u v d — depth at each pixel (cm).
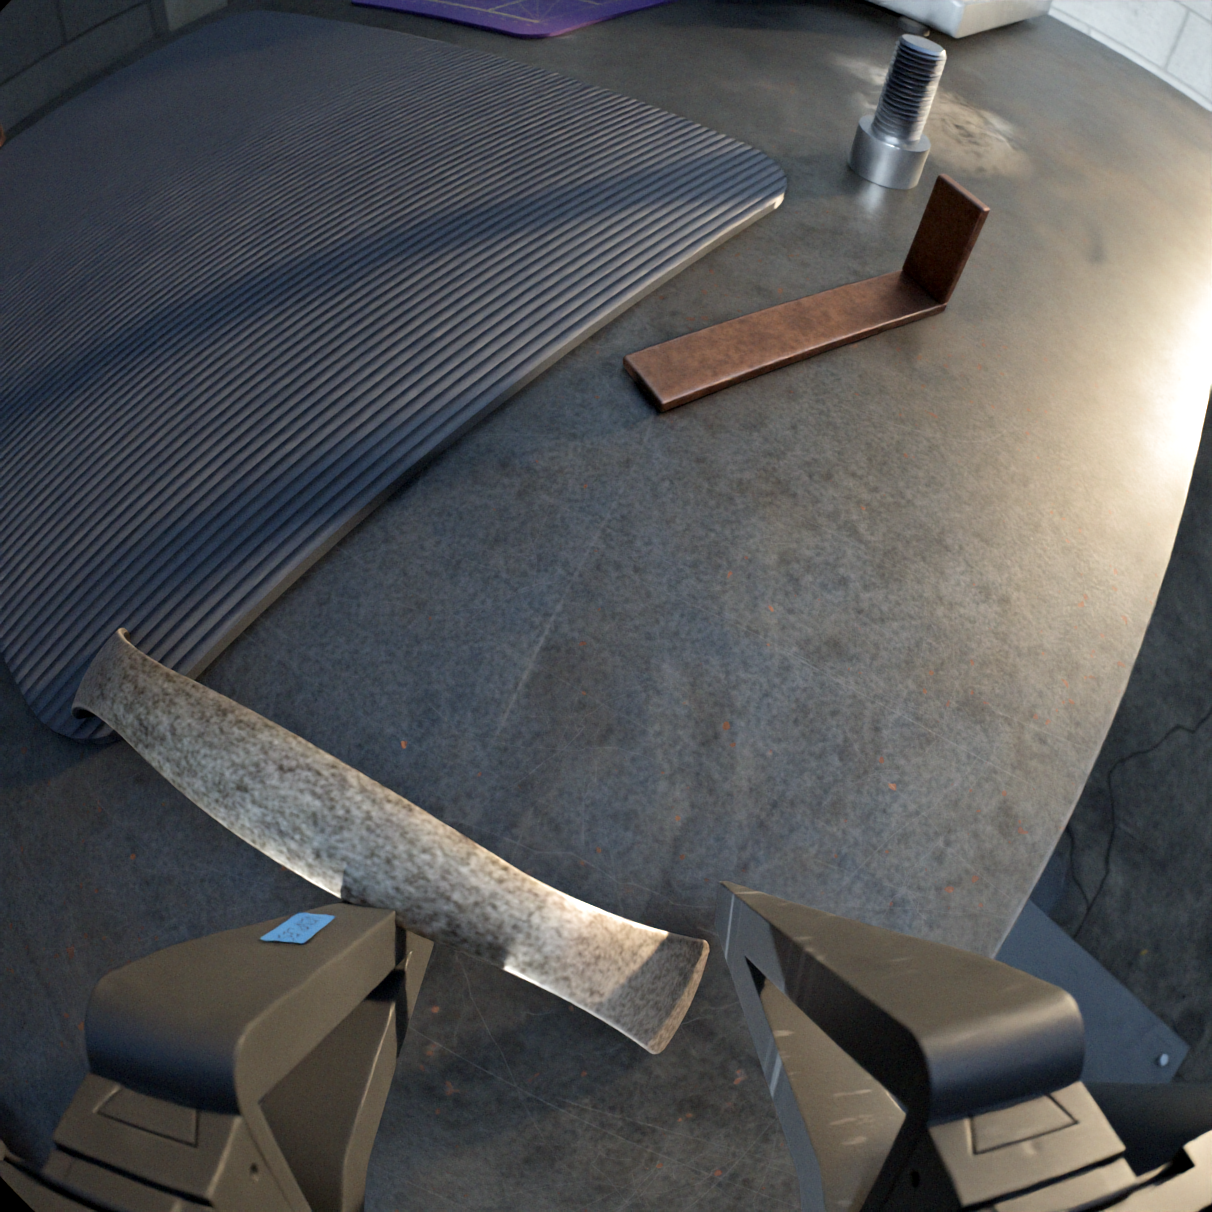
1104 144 34.6
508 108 27.0
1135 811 100.0
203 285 20.9
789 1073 9.6
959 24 36.1
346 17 34.4
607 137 26.0
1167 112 43.0
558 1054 12.7
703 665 16.7
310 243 22.0
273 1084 6.2
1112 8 114.0
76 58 91.9
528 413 19.5
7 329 19.9
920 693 16.8
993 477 20.0
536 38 32.1
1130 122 38.5
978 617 17.9
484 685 16.1
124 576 15.9
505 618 16.8
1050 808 15.7
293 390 18.9
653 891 14.4
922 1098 6.1
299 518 17.1
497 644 16.5
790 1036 10.3
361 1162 8.1
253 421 18.3
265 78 29.0
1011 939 89.1
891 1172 6.3
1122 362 23.5
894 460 19.9
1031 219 27.6
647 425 19.7
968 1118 5.9
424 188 23.7
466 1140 11.6
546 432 19.3
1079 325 24.2
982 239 26.0
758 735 16.1
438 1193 10.9
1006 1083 6.0
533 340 20.3
